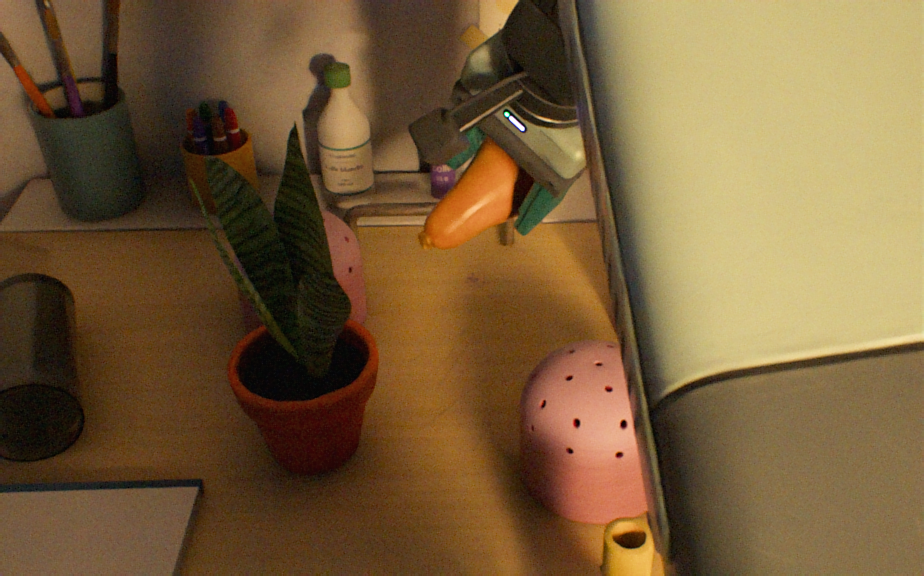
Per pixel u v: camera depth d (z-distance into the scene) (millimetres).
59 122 946
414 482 724
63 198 1001
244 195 697
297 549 681
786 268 161
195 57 1018
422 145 593
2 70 1027
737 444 157
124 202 1009
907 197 161
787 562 152
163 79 1031
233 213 703
